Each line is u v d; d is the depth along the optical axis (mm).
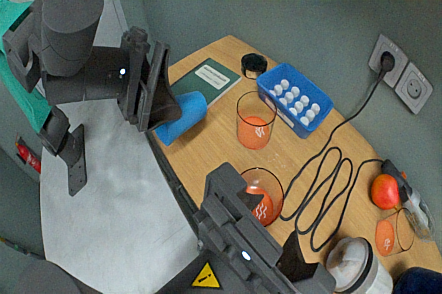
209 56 562
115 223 265
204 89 462
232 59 548
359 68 315
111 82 152
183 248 252
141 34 154
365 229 278
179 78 491
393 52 209
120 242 249
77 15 66
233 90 473
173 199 292
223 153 379
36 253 648
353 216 296
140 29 180
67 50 73
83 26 71
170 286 85
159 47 162
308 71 457
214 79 482
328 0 284
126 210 279
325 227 293
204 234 99
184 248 252
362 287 178
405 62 192
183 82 481
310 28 372
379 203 270
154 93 202
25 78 66
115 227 261
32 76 78
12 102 541
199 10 703
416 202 230
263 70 474
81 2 67
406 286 135
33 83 85
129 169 320
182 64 546
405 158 283
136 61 157
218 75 490
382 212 288
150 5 1130
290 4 373
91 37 89
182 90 464
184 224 271
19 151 711
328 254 266
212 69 506
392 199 241
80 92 126
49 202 268
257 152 378
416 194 235
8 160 604
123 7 1126
